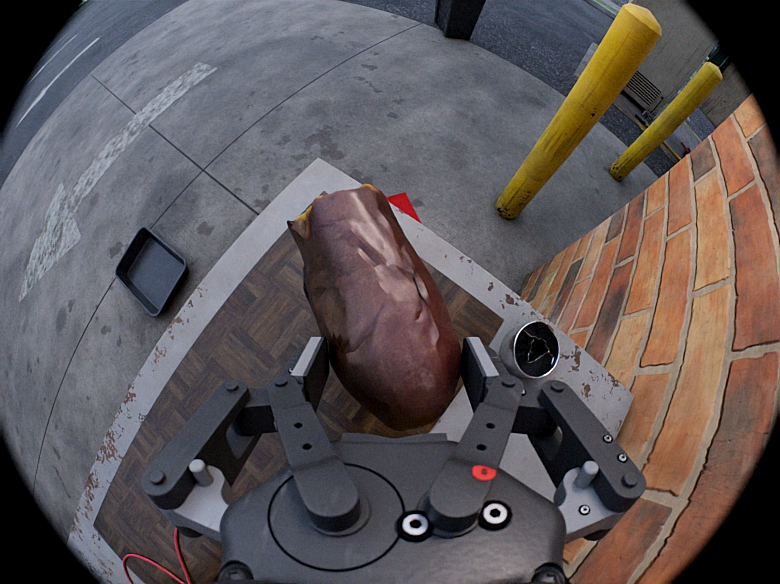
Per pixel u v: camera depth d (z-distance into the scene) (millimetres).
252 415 95
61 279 995
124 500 176
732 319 155
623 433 241
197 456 63
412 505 56
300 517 51
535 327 250
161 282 1042
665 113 825
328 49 1522
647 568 85
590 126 629
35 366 826
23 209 1103
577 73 1699
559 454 76
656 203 422
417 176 1241
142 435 205
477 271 273
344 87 1398
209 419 78
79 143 1285
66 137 1318
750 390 97
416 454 72
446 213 1197
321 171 295
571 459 69
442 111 1377
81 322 950
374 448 74
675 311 263
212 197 1166
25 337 857
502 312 263
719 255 206
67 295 976
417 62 1510
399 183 1225
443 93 1426
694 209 288
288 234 272
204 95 1375
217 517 51
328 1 1810
